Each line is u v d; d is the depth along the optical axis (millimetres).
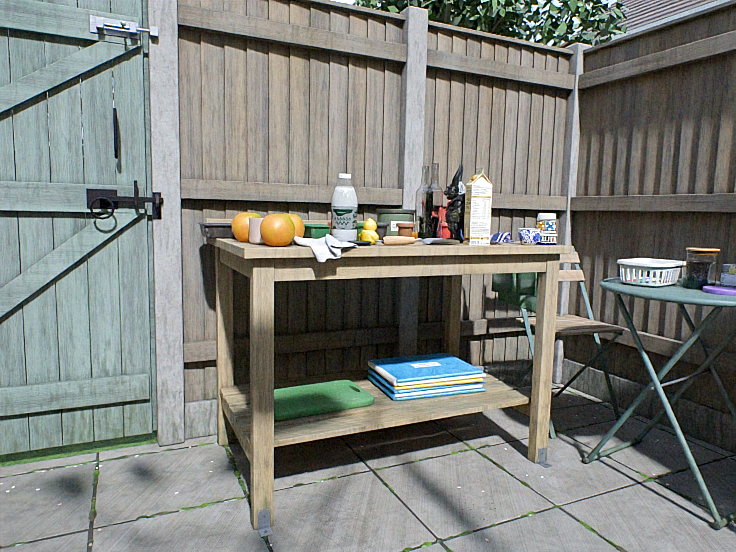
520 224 2819
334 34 2217
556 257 1954
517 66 2639
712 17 2202
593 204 2735
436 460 2039
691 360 2285
